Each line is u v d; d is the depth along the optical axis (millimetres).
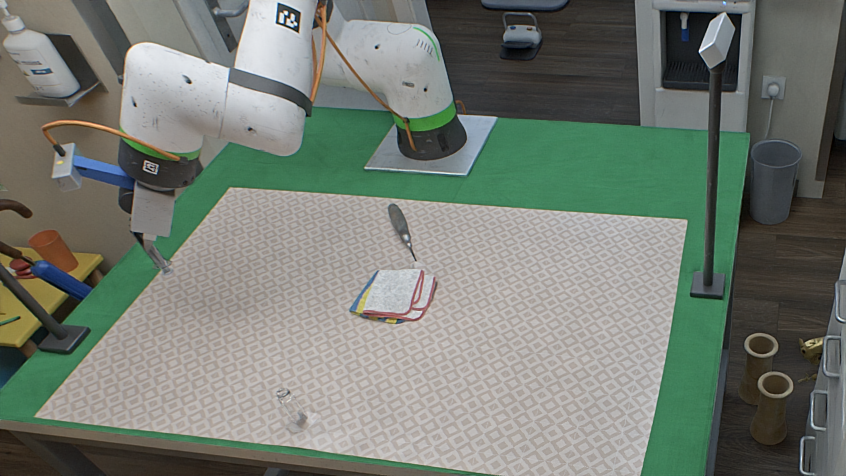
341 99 2409
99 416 1186
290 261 1418
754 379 2237
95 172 1096
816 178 2901
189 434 1158
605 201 1514
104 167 1107
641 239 1433
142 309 1343
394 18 2656
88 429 1171
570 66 3710
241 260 1423
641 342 1259
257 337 1290
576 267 1385
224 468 2208
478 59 3781
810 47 2511
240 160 1644
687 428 1142
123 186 1127
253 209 1526
